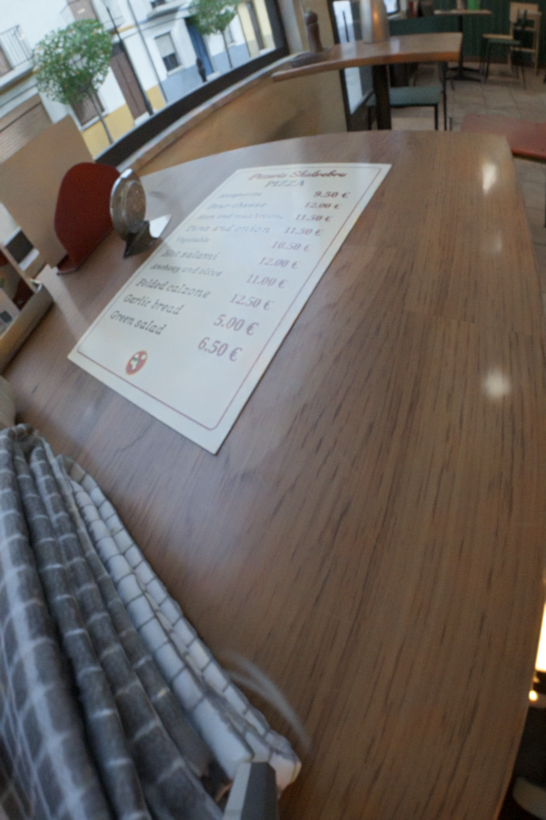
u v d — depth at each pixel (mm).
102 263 349
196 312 225
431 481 124
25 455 115
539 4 2326
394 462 133
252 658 108
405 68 2238
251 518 138
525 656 82
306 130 1420
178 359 204
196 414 175
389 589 109
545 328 142
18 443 113
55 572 77
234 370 184
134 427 186
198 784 54
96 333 259
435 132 300
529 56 2939
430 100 1225
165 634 96
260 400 169
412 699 87
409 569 110
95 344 250
